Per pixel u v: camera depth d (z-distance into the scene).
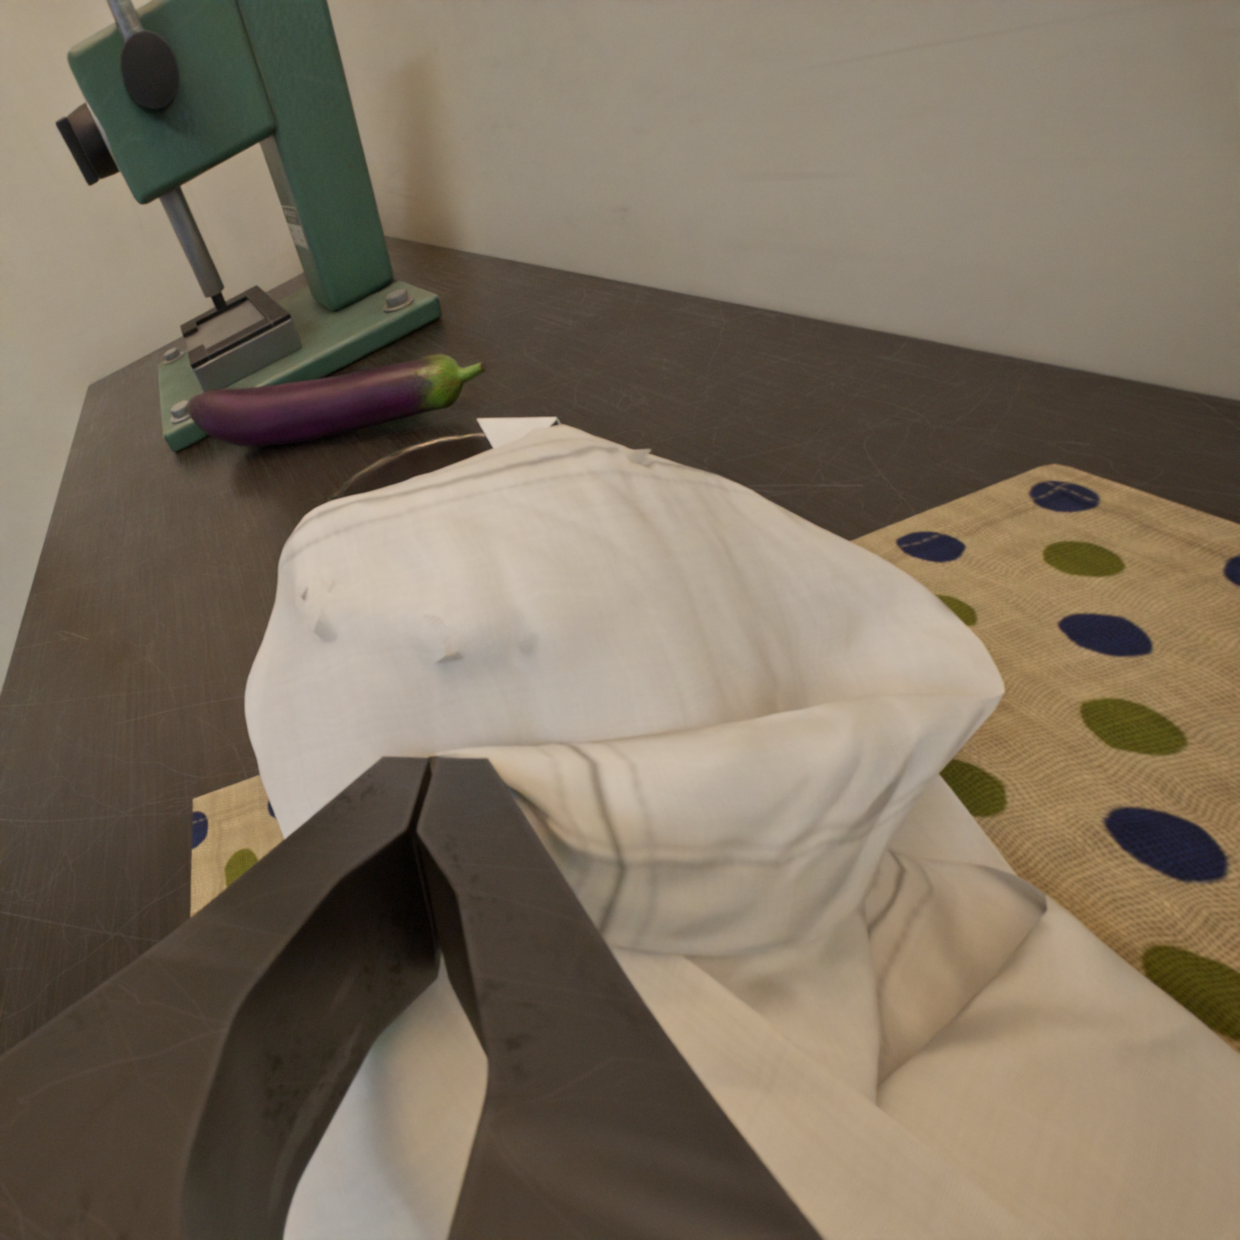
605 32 0.311
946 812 0.125
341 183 0.450
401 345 0.451
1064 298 0.192
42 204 0.682
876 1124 0.074
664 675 0.094
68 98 0.630
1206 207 0.158
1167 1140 0.076
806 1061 0.079
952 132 0.200
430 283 0.533
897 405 0.213
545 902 0.059
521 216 0.458
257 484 0.377
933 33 0.193
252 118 0.409
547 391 0.317
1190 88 0.152
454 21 0.427
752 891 0.086
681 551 0.105
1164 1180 0.074
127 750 0.244
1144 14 0.154
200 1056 0.051
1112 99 0.165
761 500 0.130
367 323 0.459
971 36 0.185
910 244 0.225
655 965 0.091
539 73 0.370
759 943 0.089
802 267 0.269
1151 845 0.110
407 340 0.454
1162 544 0.146
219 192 0.715
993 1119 0.081
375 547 0.109
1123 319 0.182
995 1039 0.087
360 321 0.469
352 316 0.488
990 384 0.203
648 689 0.093
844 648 0.120
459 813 0.077
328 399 0.349
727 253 0.302
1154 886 0.107
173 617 0.303
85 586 0.370
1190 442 0.162
